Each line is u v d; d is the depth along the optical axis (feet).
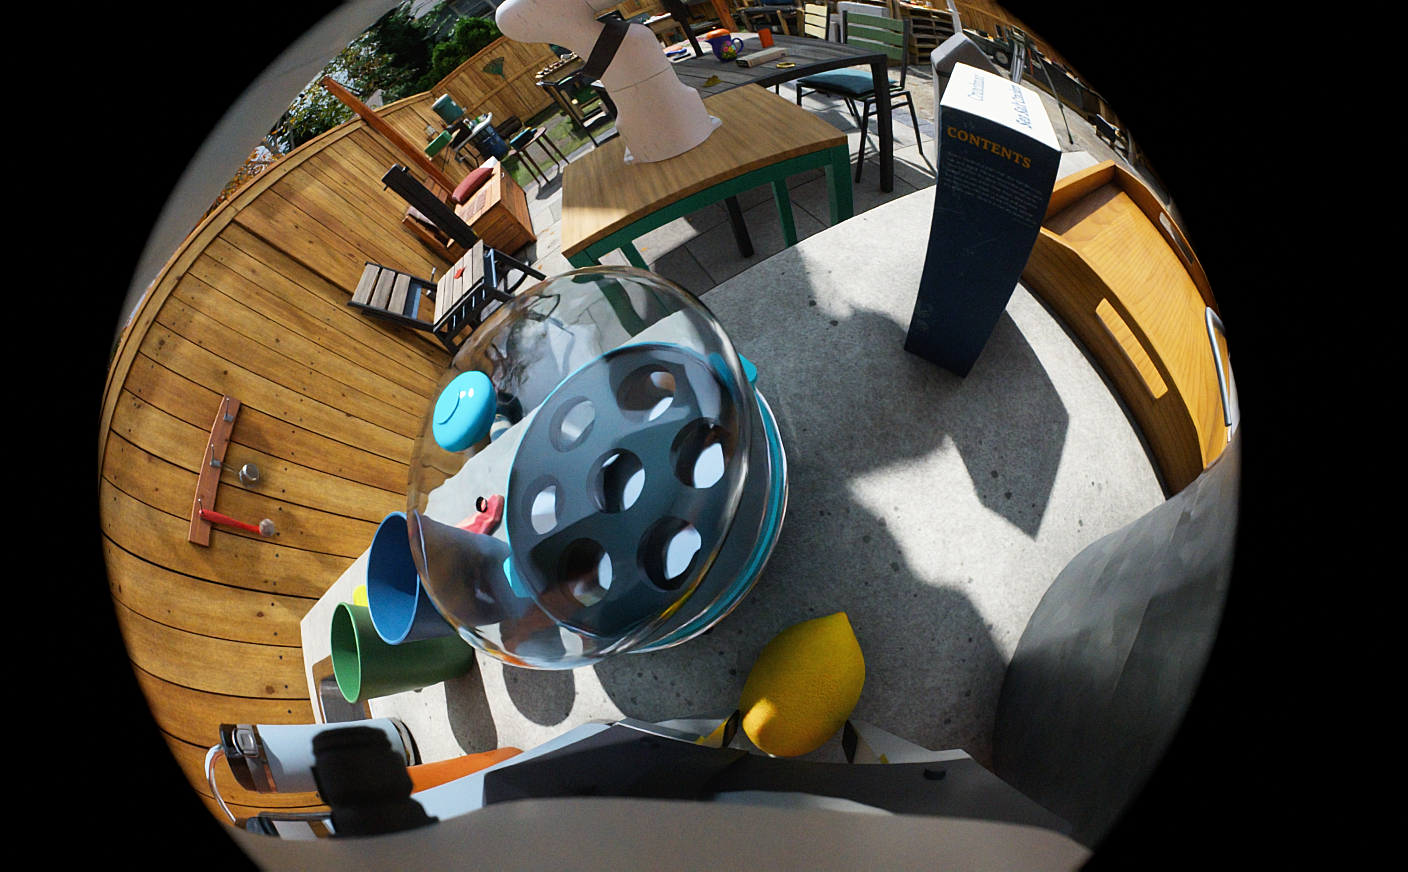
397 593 0.671
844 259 0.791
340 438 3.117
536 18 0.639
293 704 1.461
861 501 0.646
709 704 0.651
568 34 0.768
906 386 0.659
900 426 0.647
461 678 0.932
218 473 1.520
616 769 0.213
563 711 0.770
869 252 0.767
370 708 1.124
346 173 3.944
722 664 0.666
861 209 4.137
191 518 1.154
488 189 6.836
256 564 1.716
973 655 0.473
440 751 0.900
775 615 0.654
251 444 1.982
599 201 1.577
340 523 2.769
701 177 1.317
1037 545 0.466
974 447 0.570
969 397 0.594
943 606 0.527
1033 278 0.528
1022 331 0.557
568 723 0.756
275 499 2.138
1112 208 0.349
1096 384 0.443
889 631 0.559
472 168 11.351
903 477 0.622
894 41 2.046
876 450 0.657
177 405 1.094
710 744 0.375
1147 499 0.325
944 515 0.570
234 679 1.047
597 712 0.737
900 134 4.199
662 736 0.303
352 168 4.133
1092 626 0.233
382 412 3.872
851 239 0.797
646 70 1.011
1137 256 0.312
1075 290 0.413
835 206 1.495
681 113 1.265
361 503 3.112
